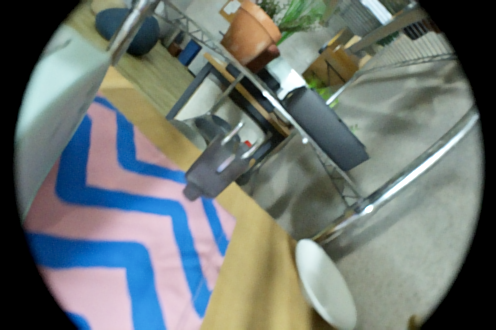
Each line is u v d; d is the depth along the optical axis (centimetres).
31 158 5.5
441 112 35.1
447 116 32.9
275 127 121.0
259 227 22.6
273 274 18.6
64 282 7.3
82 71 7.1
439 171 27.1
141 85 196.5
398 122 45.7
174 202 15.8
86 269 8.4
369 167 42.6
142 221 12.5
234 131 14.7
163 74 264.1
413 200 27.6
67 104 6.9
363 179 41.3
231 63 27.8
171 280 11.2
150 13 25.1
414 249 22.4
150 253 11.5
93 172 12.1
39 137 5.4
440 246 19.8
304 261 22.2
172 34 361.2
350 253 30.1
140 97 23.0
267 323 13.9
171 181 17.2
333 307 19.9
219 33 342.2
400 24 45.0
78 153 12.1
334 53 106.8
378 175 38.3
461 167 24.0
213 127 91.6
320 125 32.9
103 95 18.0
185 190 16.6
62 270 7.5
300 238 43.3
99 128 14.9
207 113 116.1
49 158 8.6
